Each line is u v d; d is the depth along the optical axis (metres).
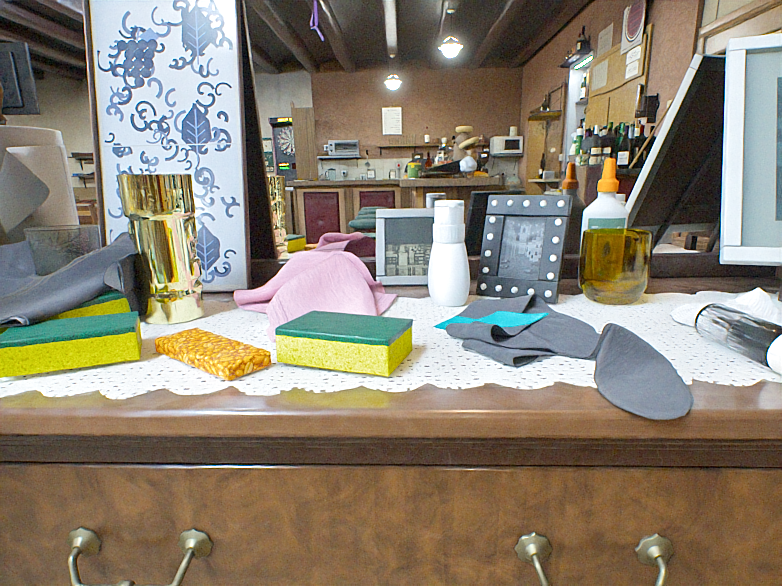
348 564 0.391
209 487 0.378
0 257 0.626
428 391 0.358
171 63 0.664
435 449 0.361
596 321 0.517
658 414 0.315
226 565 0.397
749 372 0.377
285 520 0.383
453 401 0.341
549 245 0.586
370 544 0.385
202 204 0.681
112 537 0.394
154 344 0.471
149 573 0.402
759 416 0.319
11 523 0.395
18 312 0.448
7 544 0.400
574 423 0.324
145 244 0.513
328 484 0.373
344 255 0.654
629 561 0.379
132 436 0.353
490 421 0.327
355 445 0.357
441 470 0.365
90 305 0.512
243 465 0.373
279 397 0.353
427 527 0.379
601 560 0.380
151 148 0.676
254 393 0.358
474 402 0.339
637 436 0.326
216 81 0.664
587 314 0.544
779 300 0.574
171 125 0.672
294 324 0.408
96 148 0.673
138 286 0.579
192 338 0.440
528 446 0.351
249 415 0.334
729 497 0.361
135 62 0.666
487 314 0.542
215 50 0.660
